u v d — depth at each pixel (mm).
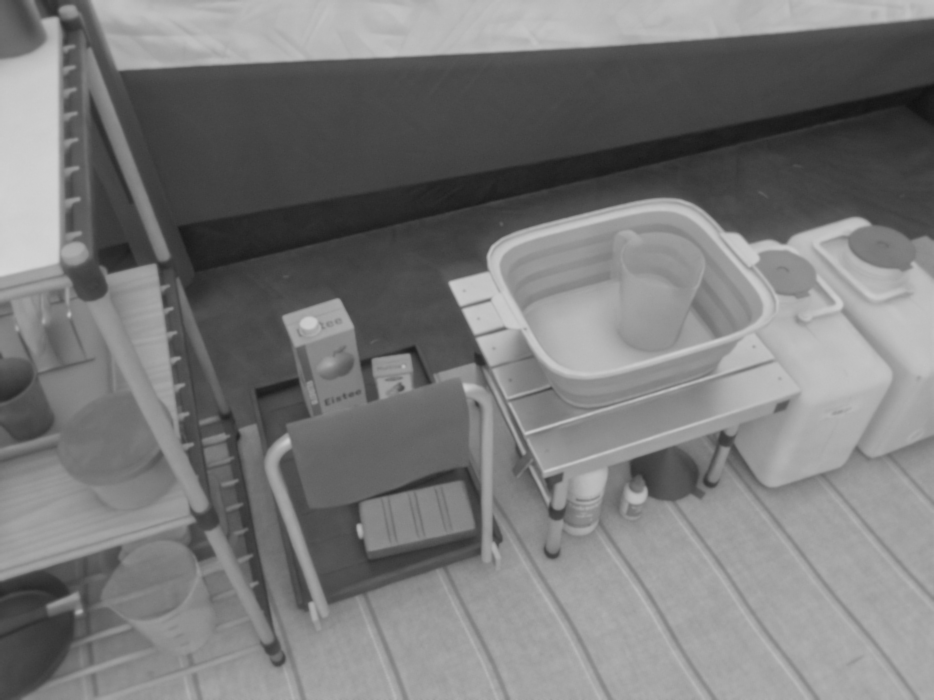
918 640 1191
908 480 1379
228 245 1755
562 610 1235
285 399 1395
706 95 1765
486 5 1394
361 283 1745
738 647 1191
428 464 907
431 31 1426
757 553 1293
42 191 665
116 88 1328
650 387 1122
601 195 1938
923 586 1248
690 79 1692
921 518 1329
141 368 702
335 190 1724
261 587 1198
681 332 1213
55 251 613
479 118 1650
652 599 1244
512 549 1307
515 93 1606
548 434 1093
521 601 1247
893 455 1414
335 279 1755
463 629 1218
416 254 1805
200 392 1546
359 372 1275
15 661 1125
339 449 829
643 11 1464
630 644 1197
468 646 1201
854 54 1760
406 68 1489
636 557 1293
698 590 1253
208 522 877
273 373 1575
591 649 1193
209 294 1731
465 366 1576
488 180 1842
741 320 1133
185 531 1156
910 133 2093
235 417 1503
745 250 1152
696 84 1715
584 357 1182
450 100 1585
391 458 865
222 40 1373
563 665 1178
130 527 861
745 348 1192
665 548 1303
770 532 1318
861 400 1225
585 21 1464
